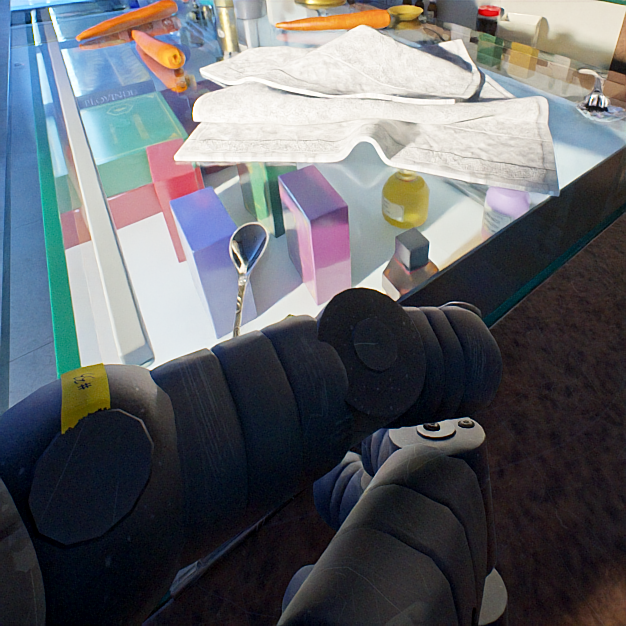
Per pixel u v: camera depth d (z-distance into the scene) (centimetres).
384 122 35.2
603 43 137.0
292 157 32.9
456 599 5.5
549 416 17.1
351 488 12.0
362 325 7.4
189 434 5.2
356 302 7.7
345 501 11.8
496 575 8.8
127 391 5.2
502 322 20.8
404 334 7.7
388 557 5.4
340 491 12.1
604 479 15.3
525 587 13.0
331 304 7.5
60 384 5.2
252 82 41.9
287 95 37.3
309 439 6.0
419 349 7.6
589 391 17.9
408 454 7.8
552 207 29.8
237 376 6.0
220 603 12.7
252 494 5.4
